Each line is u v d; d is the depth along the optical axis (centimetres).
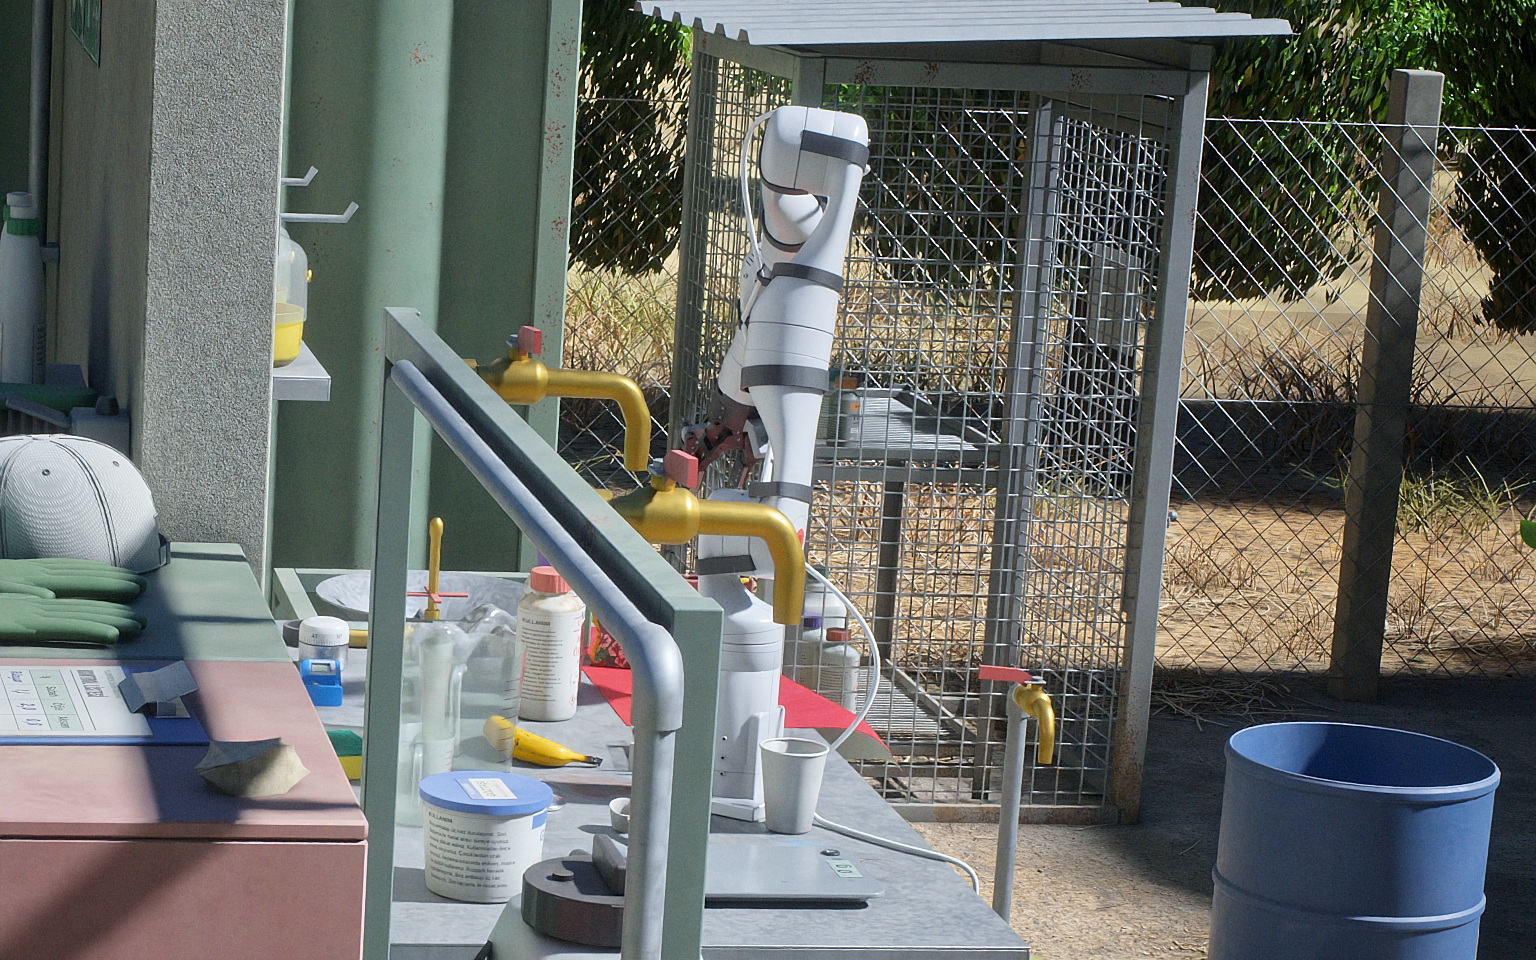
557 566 219.9
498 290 537.3
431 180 532.1
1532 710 837.7
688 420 788.0
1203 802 742.9
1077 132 1047.7
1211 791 752.1
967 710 809.5
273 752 244.4
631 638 197.3
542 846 377.6
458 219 535.5
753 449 430.2
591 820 388.4
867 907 360.8
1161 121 703.2
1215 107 1052.4
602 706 439.3
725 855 370.6
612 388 292.3
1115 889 677.6
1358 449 830.7
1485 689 856.3
